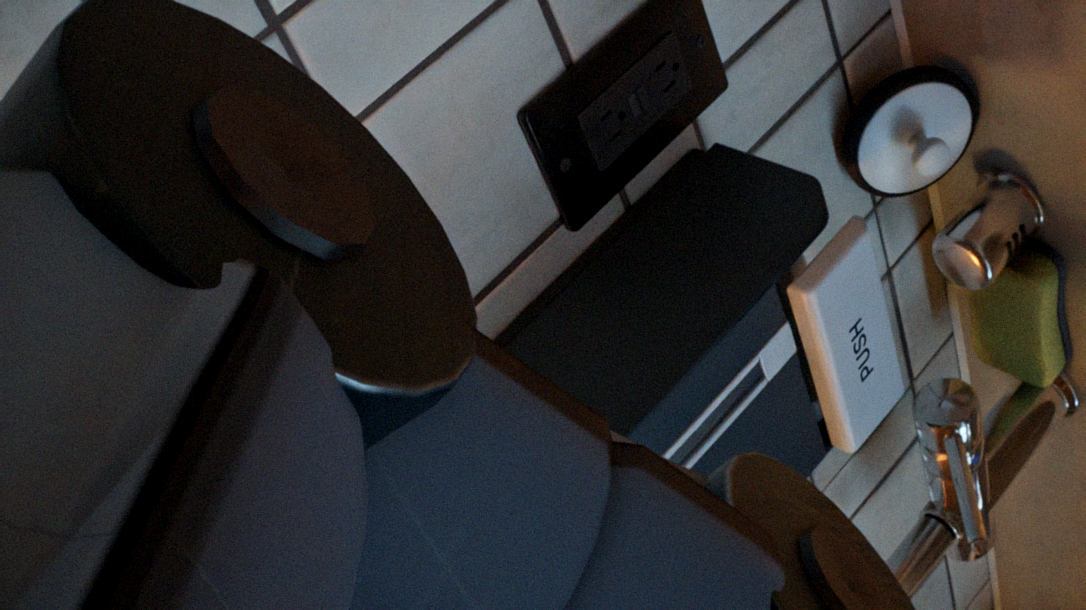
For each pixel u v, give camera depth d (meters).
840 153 0.735
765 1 0.648
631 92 0.595
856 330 0.584
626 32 0.583
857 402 0.607
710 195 0.607
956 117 0.720
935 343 0.889
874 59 0.729
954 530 0.803
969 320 0.885
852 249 0.561
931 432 0.754
